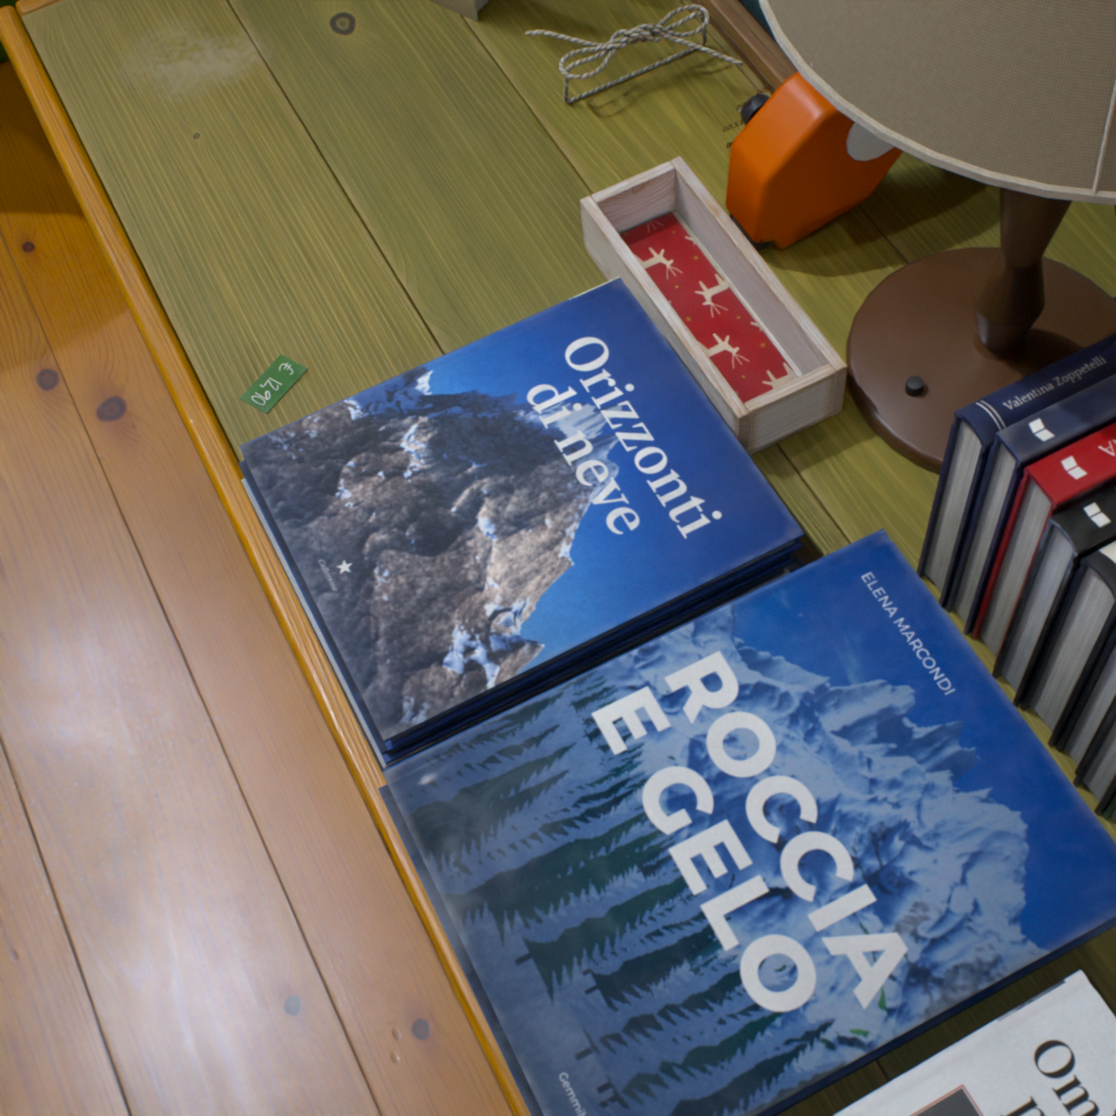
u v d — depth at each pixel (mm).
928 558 832
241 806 1502
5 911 1464
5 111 2040
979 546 772
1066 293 924
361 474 829
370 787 810
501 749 736
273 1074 1367
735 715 736
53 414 1770
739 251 926
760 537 790
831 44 627
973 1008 729
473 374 858
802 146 905
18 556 1672
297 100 1083
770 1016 662
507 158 1039
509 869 705
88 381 1791
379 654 771
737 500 802
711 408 834
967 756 716
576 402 843
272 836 1483
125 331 1826
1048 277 932
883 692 736
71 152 1073
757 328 933
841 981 667
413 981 1400
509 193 1022
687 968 675
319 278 996
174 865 1475
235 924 1440
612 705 743
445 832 716
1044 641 745
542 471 821
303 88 1089
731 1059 654
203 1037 1388
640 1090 650
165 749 1539
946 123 602
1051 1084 627
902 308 927
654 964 677
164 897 1459
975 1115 623
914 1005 660
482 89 1075
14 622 1629
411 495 819
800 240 982
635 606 774
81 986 1421
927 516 870
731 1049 656
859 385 905
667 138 1037
